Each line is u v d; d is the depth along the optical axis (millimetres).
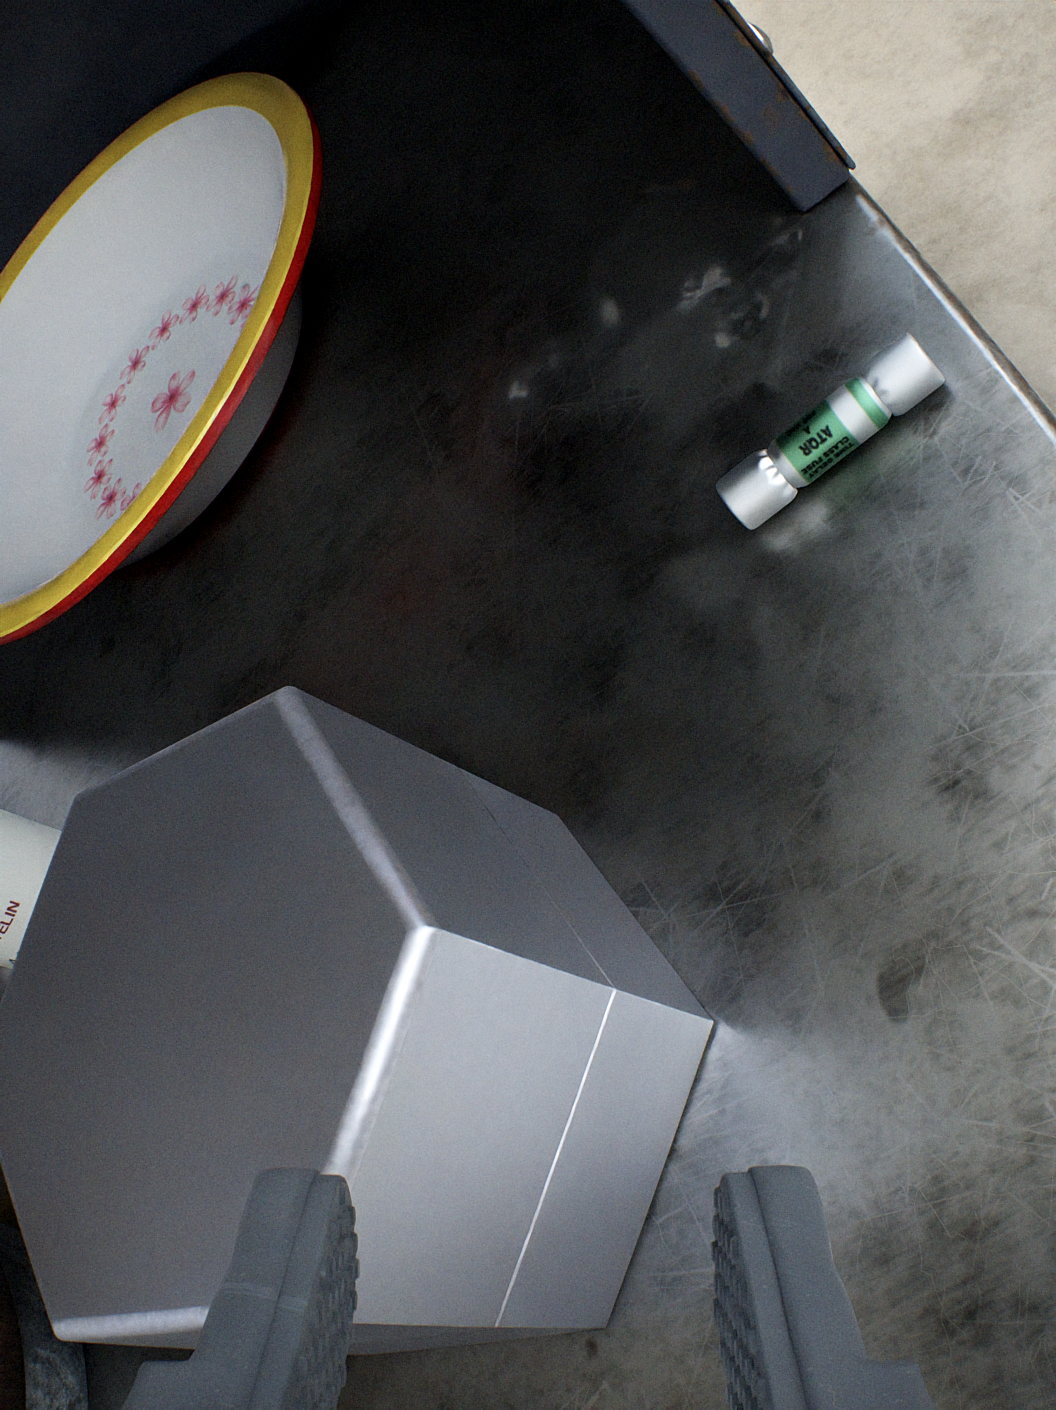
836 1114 243
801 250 325
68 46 504
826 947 257
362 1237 203
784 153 312
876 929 252
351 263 447
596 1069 240
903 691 267
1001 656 256
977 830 247
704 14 278
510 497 356
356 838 222
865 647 276
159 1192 221
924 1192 228
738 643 296
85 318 517
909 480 283
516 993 222
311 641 386
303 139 400
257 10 518
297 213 384
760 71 293
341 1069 206
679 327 341
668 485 324
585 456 345
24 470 503
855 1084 243
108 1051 242
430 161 441
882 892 254
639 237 363
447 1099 213
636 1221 256
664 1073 255
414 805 245
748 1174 166
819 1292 140
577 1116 238
